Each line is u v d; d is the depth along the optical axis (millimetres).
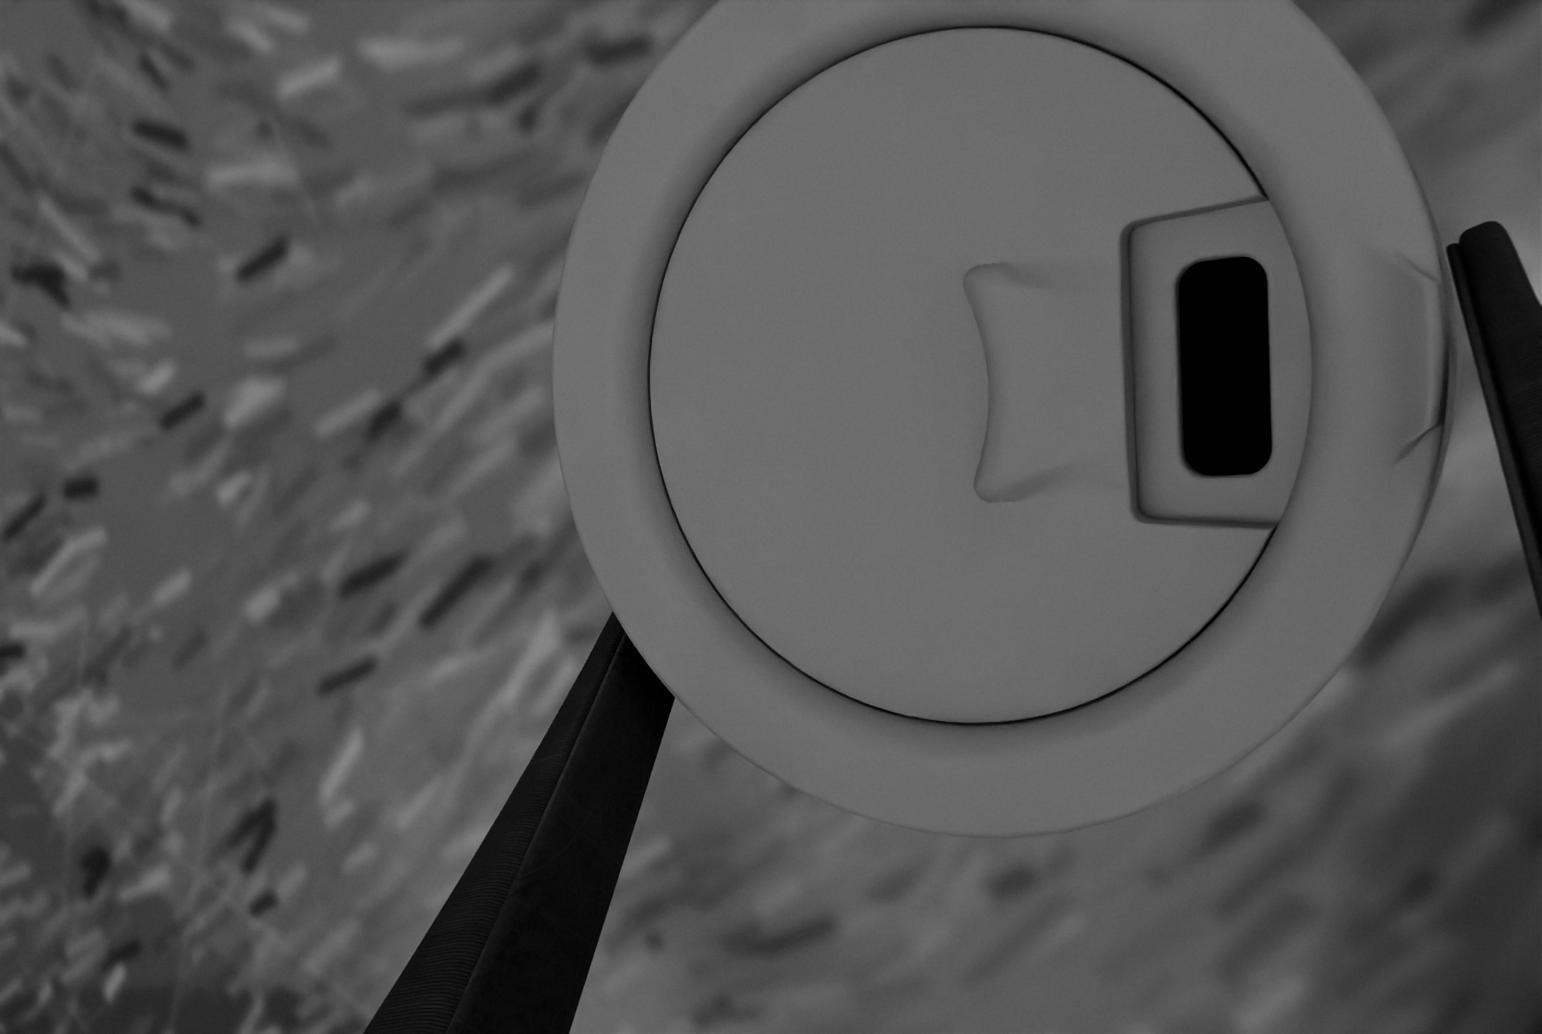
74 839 401
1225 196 118
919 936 273
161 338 355
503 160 296
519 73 291
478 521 313
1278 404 122
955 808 134
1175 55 116
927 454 135
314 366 331
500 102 295
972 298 130
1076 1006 259
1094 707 128
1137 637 127
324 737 346
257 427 343
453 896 135
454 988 124
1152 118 120
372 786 340
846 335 138
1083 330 125
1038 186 126
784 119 137
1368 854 230
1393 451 111
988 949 266
